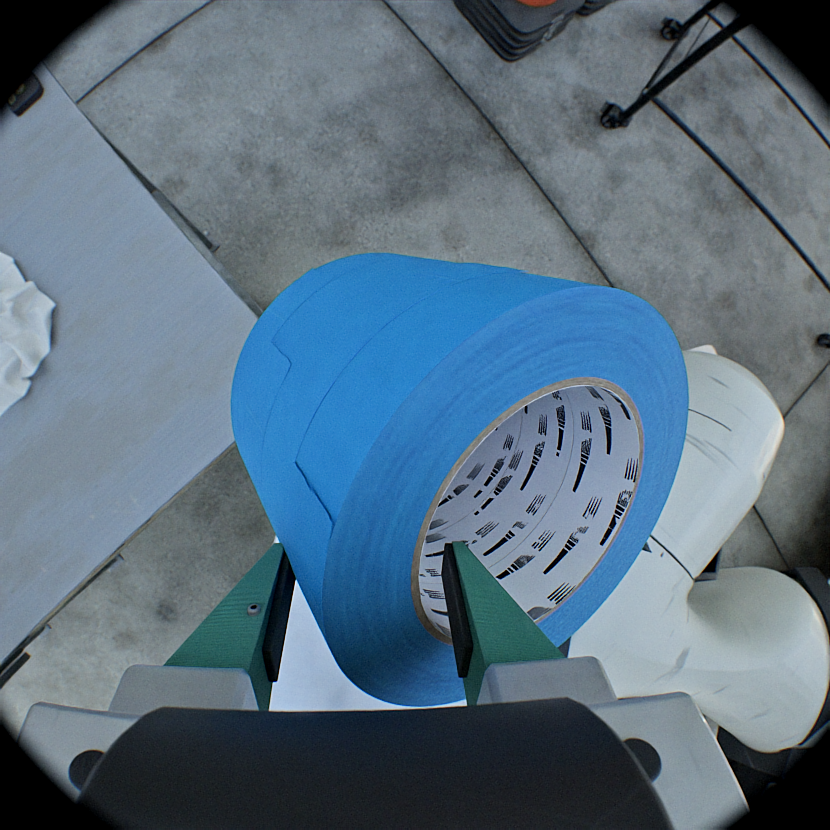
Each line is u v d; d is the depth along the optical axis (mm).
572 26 1306
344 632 92
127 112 1129
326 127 1224
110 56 1098
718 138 1425
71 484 457
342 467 83
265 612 94
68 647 1239
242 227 1216
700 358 255
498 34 1204
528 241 1350
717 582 290
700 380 246
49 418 447
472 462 194
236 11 1145
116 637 1262
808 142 1496
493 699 75
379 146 1253
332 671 607
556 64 1310
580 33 1312
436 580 144
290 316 138
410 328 93
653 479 138
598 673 78
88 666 1254
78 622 1238
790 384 1566
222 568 1296
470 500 182
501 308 84
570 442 153
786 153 1480
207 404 473
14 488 446
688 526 226
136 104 1131
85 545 465
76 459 456
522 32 1144
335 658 93
